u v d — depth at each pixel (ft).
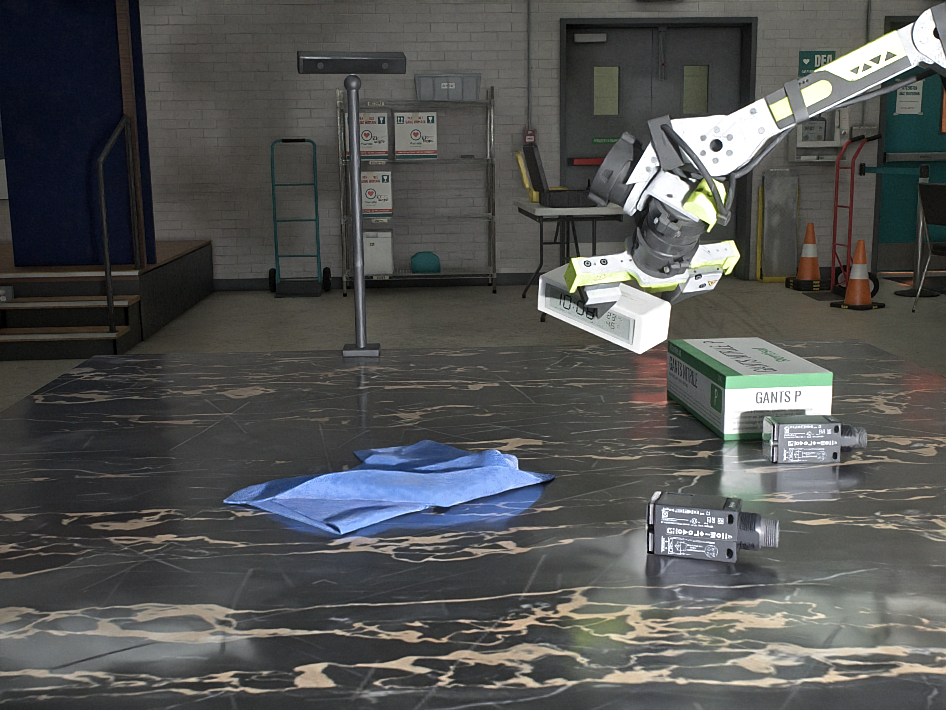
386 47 28.048
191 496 3.438
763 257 29.349
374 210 27.245
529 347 5.974
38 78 21.639
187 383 5.152
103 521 3.213
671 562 2.832
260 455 3.897
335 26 27.878
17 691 2.194
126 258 22.395
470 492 3.316
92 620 2.526
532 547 2.953
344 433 4.188
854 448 3.880
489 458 3.449
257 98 28.095
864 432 3.726
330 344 20.585
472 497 3.332
